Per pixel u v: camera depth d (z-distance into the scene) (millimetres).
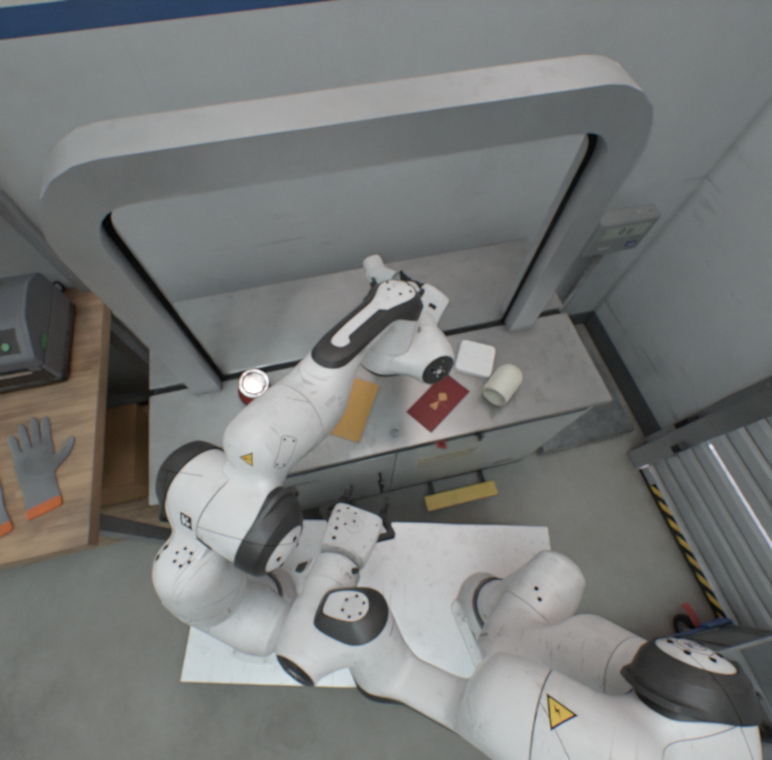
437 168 1091
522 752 398
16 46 682
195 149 522
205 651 1002
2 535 872
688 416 1626
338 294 1251
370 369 748
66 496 912
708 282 1432
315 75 825
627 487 1793
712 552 1546
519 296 1088
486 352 1141
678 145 1210
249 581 753
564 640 614
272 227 1140
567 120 608
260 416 506
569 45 885
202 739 1421
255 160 553
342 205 1128
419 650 1003
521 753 399
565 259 928
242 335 1188
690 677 399
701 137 1203
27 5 642
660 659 423
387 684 585
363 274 1285
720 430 1373
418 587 1062
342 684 974
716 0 871
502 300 1241
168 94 795
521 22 824
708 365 1499
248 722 1441
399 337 697
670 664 414
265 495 504
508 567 1083
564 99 577
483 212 1275
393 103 553
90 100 774
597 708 399
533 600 711
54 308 1030
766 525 1327
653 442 1681
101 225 621
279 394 537
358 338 593
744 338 1351
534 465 1834
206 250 1159
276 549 492
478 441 1239
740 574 1447
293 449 519
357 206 1143
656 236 1601
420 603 1047
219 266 1224
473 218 1288
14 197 903
